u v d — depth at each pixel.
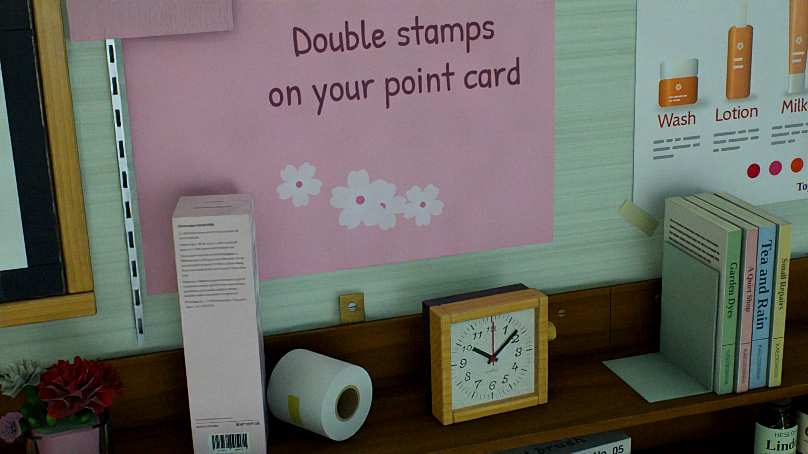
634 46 1.069
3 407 0.969
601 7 1.049
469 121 1.040
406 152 1.031
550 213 1.090
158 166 0.970
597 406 1.019
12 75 0.899
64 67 0.910
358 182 1.025
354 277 1.051
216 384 0.933
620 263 1.130
